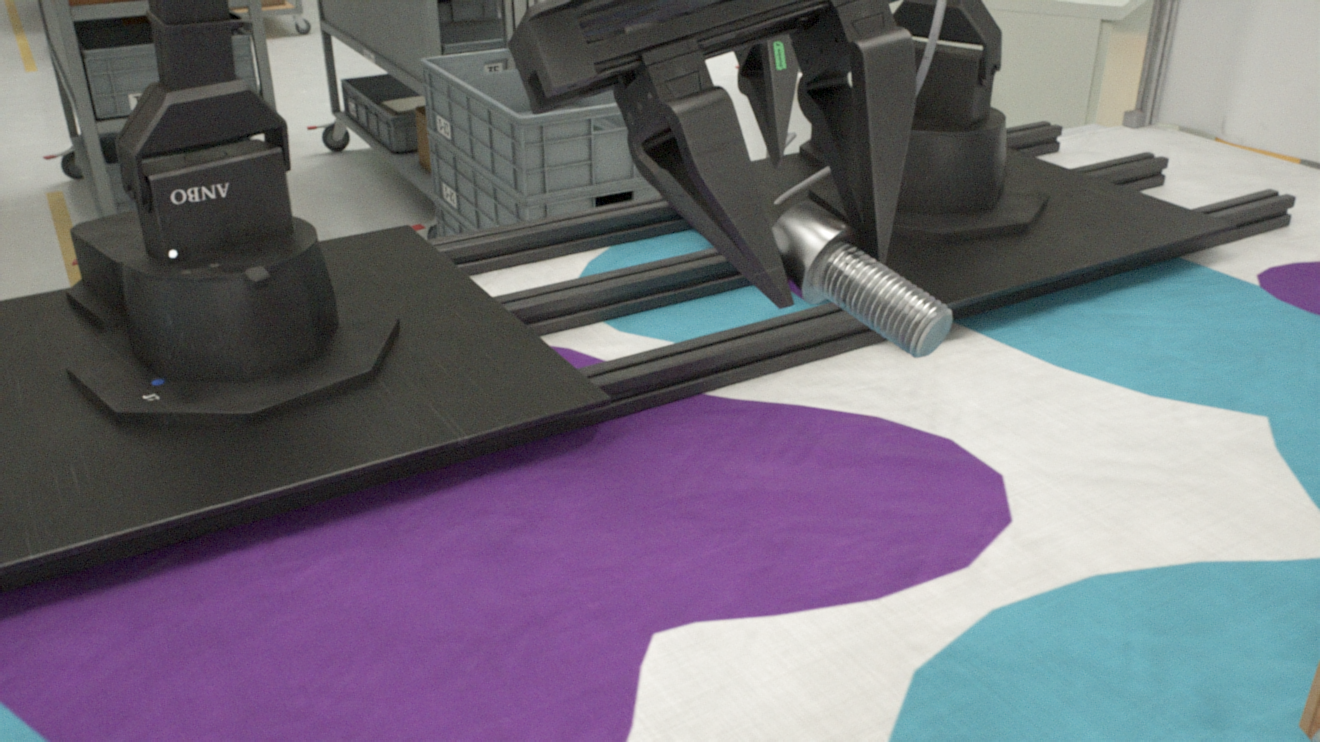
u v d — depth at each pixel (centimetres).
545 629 61.6
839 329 88.9
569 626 61.8
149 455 70.4
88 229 89.3
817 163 120.0
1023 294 98.2
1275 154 333.3
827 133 42.0
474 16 374.3
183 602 63.8
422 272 95.6
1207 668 58.7
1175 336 92.7
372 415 74.6
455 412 74.9
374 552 67.7
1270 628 61.4
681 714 56.0
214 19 71.4
